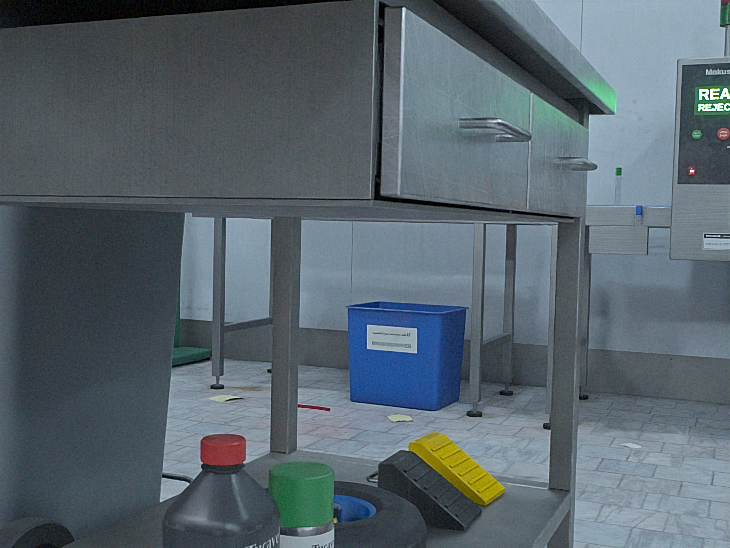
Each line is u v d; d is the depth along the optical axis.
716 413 3.339
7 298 1.361
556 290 1.522
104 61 0.772
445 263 3.950
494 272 3.867
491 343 3.317
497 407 3.352
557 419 1.529
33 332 1.396
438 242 3.959
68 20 1.003
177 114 0.745
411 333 3.260
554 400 1.530
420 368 3.255
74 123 0.787
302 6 0.698
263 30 0.711
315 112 0.697
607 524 2.040
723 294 3.517
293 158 0.705
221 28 0.726
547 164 1.179
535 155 1.110
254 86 0.716
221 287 3.567
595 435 2.930
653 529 2.014
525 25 0.905
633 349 3.656
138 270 1.625
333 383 3.778
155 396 1.710
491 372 3.887
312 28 0.695
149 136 0.757
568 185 1.323
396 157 0.683
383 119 0.686
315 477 0.860
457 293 3.934
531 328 3.814
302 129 0.701
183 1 0.904
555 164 1.228
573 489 1.539
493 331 3.878
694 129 2.720
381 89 0.703
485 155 0.899
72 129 0.788
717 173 2.700
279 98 0.708
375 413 3.192
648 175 3.609
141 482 1.694
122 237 1.574
